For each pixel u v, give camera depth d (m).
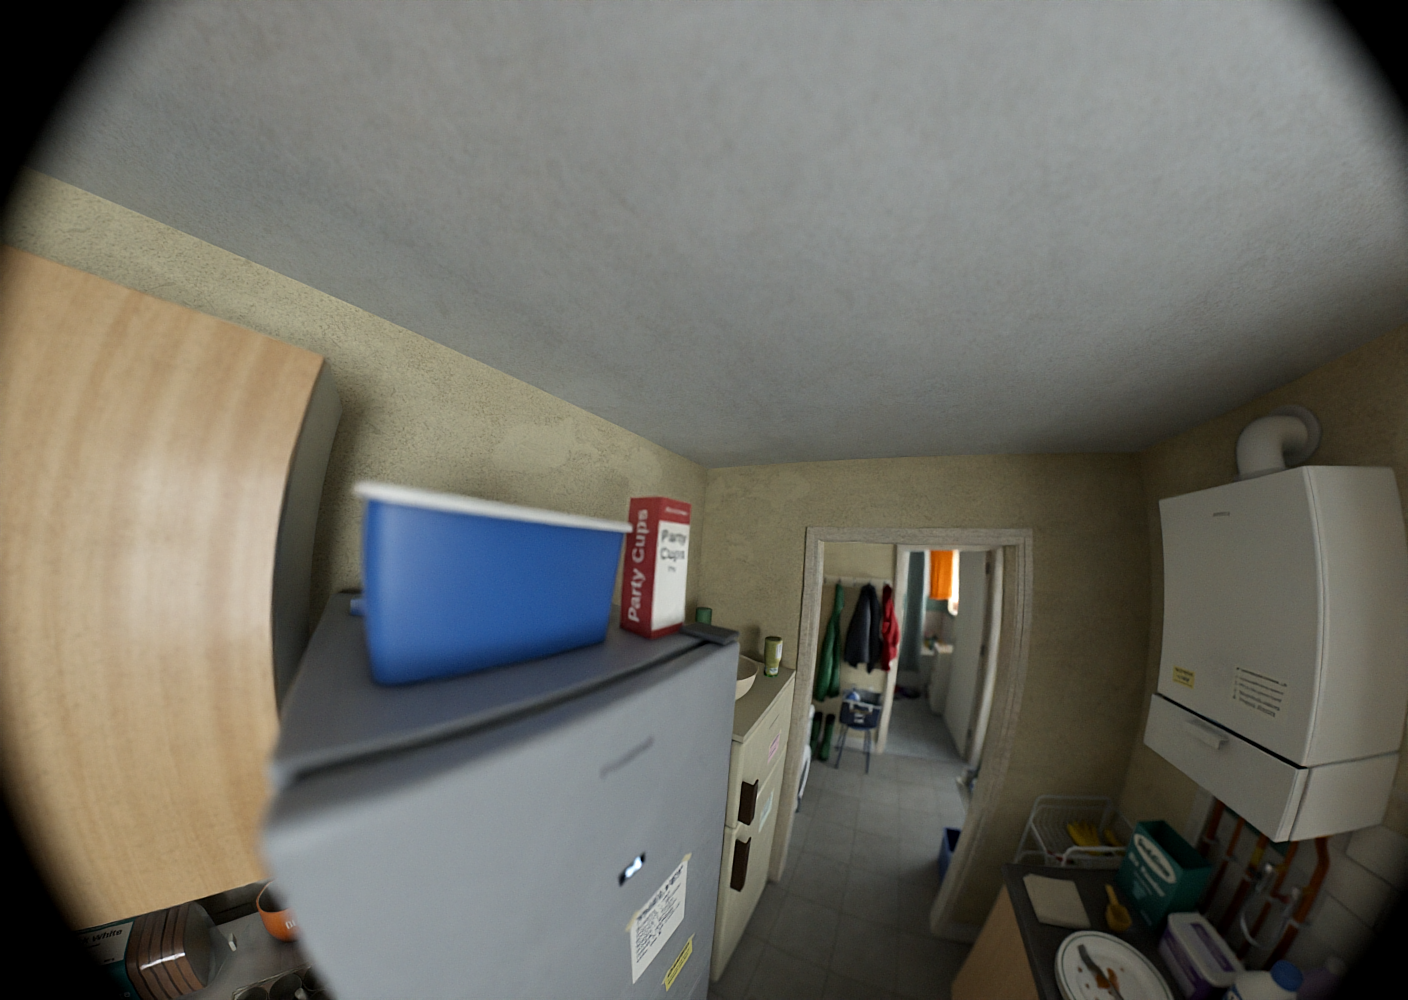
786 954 0.596
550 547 0.343
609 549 0.436
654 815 0.285
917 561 3.543
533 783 0.167
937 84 0.112
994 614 1.878
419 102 0.101
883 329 0.465
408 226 0.226
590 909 0.171
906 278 0.345
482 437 0.624
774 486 1.423
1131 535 0.629
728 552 1.485
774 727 0.896
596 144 0.194
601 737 0.237
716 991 0.447
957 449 0.976
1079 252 0.203
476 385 0.597
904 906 0.738
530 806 0.159
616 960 0.171
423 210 0.213
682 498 1.424
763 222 0.297
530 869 0.139
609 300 0.444
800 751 1.121
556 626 0.351
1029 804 0.609
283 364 0.150
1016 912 0.285
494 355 0.578
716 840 0.426
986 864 0.602
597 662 0.352
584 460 0.925
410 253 0.267
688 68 0.131
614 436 1.041
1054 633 0.738
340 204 0.154
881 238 0.291
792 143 0.196
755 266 0.371
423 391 0.484
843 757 2.081
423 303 0.373
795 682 1.190
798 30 0.097
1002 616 1.848
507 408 0.680
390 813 0.080
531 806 0.160
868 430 0.930
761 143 0.200
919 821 1.268
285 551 0.179
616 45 0.107
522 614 0.307
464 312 0.422
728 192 0.259
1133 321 0.246
